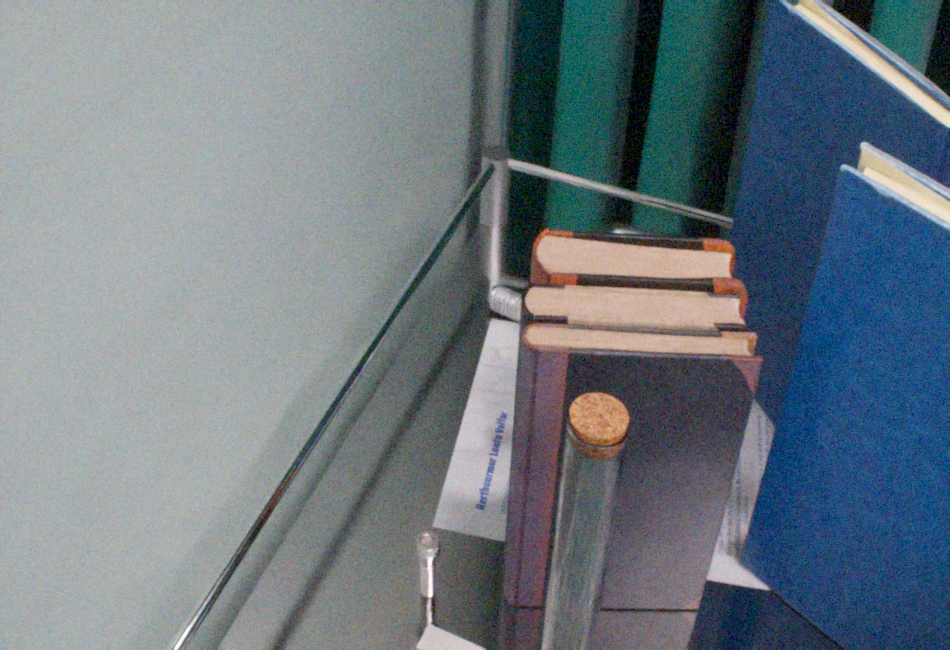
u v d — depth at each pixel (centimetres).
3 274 38.6
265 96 56.3
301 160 62.4
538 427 42.3
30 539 43.6
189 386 55.2
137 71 44.3
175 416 54.4
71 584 47.5
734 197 81.1
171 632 58.6
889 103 44.4
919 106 42.6
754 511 49.1
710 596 49.9
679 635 48.1
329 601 49.0
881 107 45.0
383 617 48.5
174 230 50.4
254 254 59.3
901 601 43.3
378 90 71.4
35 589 44.6
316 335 70.6
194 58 48.5
